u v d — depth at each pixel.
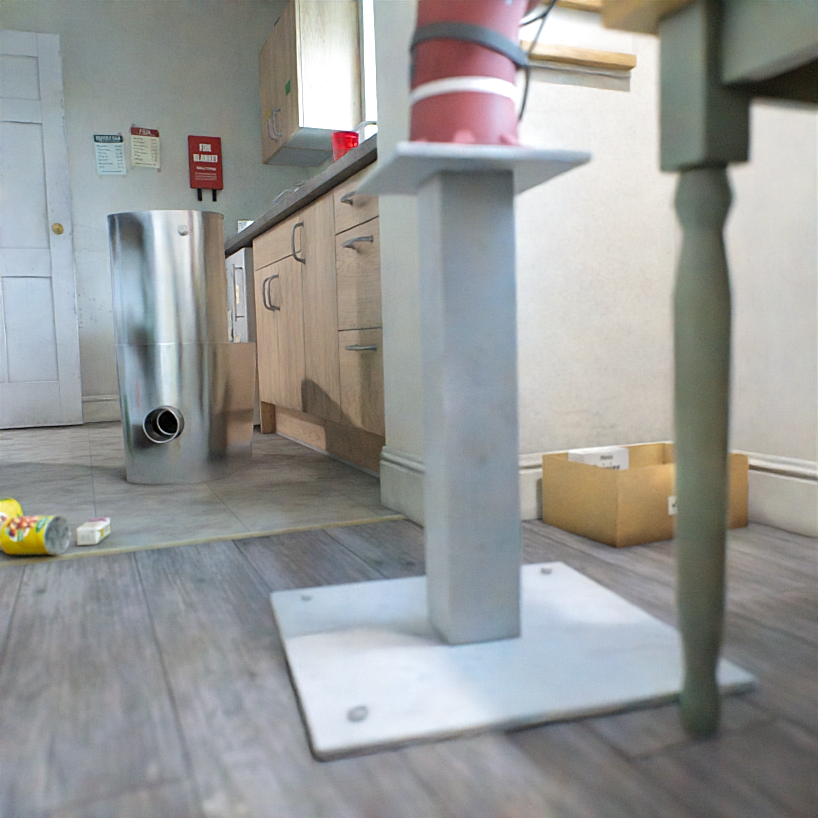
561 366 1.765
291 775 0.738
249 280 3.566
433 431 1.029
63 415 4.126
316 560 1.463
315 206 2.558
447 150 0.882
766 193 1.606
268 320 3.291
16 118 3.953
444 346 0.972
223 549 1.560
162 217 2.253
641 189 1.816
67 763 0.770
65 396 4.123
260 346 3.467
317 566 1.424
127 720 0.855
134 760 0.772
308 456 2.806
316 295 2.607
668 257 1.859
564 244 1.747
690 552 0.773
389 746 0.780
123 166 4.302
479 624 1.013
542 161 0.923
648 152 1.816
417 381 1.733
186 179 4.442
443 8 0.935
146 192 4.365
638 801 0.682
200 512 1.912
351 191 2.221
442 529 1.011
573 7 1.692
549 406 1.761
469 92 0.939
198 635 1.100
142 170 4.349
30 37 3.949
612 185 1.784
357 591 1.236
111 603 1.248
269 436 3.444
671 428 1.897
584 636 1.026
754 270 1.646
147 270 2.266
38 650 1.061
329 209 2.421
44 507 2.023
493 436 0.998
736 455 1.640
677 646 0.986
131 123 4.311
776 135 1.575
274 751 0.782
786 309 1.577
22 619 1.185
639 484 1.499
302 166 4.501
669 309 1.870
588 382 1.796
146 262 2.264
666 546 1.495
